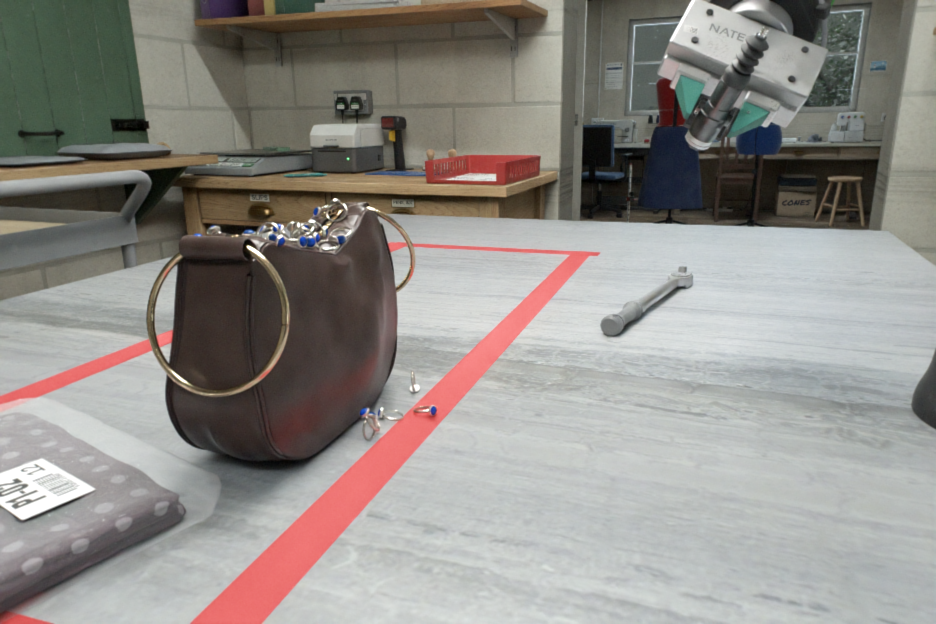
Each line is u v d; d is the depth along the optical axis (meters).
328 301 0.545
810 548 0.421
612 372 0.706
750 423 0.588
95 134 2.194
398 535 0.437
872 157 6.973
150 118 2.411
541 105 2.442
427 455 0.539
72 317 0.928
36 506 0.414
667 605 0.373
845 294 0.993
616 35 8.086
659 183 6.036
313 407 0.522
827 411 0.610
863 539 0.429
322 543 0.430
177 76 2.509
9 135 1.947
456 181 2.035
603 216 7.735
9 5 1.922
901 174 2.116
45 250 1.252
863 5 7.248
